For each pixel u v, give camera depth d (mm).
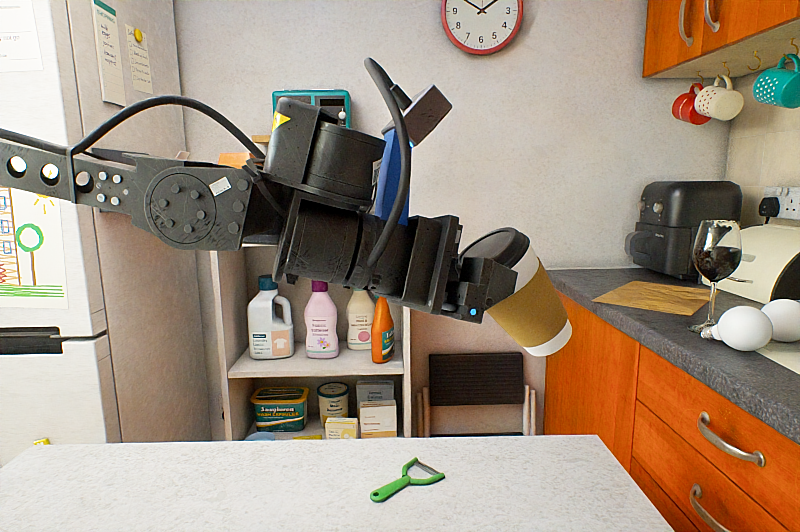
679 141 1623
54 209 982
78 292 1015
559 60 1568
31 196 977
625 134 1615
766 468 731
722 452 827
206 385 1666
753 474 758
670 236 1439
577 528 678
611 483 777
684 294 1298
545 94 1586
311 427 1665
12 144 364
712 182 1432
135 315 1206
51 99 946
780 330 898
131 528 691
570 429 1522
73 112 982
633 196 1653
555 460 842
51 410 1060
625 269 1667
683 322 1057
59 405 1058
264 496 757
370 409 1568
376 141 334
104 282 1076
